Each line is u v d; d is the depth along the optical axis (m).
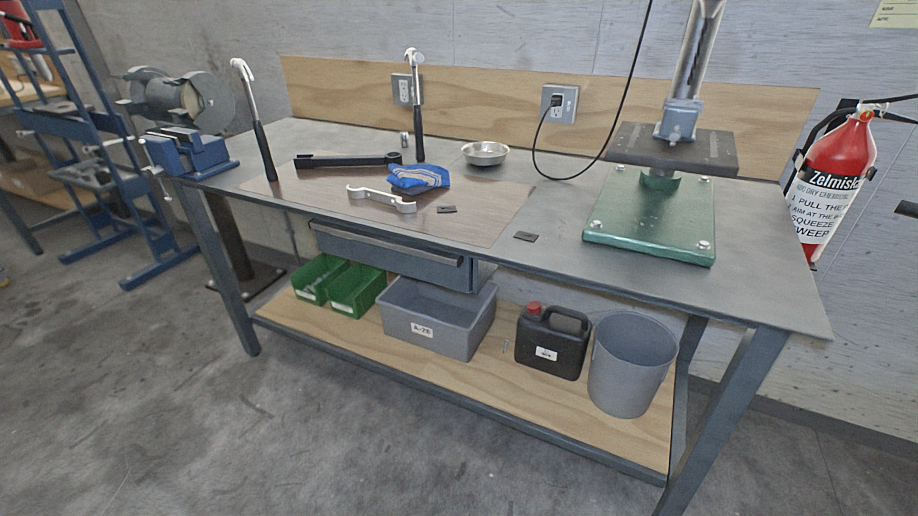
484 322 1.598
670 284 0.793
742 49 1.069
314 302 1.823
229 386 1.743
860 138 0.972
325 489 1.383
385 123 1.647
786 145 1.118
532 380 1.470
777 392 1.518
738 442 1.491
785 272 0.817
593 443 1.269
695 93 0.952
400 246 1.073
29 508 1.358
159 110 1.795
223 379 1.774
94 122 2.191
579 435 1.292
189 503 1.357
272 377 1.777
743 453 1.457
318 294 1.781
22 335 2.026
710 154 0.798
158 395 1.713
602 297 1.638
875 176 1.084
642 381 1.210
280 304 1.844
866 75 0.995
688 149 0.823
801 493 1.344
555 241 0.929
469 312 1.768
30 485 1.420
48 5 1.759
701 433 0.963
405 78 1.456
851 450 1.460
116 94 2.358
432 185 1.148
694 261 0.838
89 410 1.662
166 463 1.471
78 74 2.433
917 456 1.411
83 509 1.351
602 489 1.364
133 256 2.589
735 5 1.032
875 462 1.424
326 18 1.542
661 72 1.170
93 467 1.466
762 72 1.075
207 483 1.409
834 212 1.047
